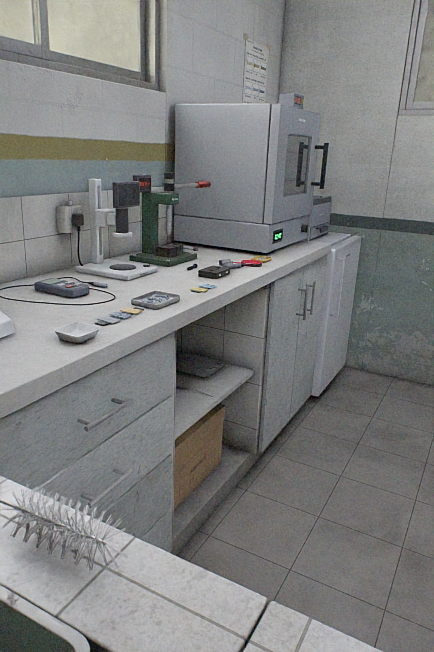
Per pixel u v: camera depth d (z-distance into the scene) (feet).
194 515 5.890
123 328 3.982
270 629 1.520
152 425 4.445
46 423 3.290
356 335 10.615
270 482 6.964
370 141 9.528
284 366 7.329
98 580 1.667
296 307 7.313
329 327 8.934
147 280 5.451
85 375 3.480
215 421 6.465
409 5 8.691
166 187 6.140
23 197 5.136
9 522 1.765
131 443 4.206
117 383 3.883
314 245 7.937
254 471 7.190
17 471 3.145
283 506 6.503
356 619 4.965
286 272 6.584
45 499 1.865
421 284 9.744
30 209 5.240
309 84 9.788
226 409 7.142
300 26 9.601
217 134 6.809
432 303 9.738
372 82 9.260
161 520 4.916
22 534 1.850
